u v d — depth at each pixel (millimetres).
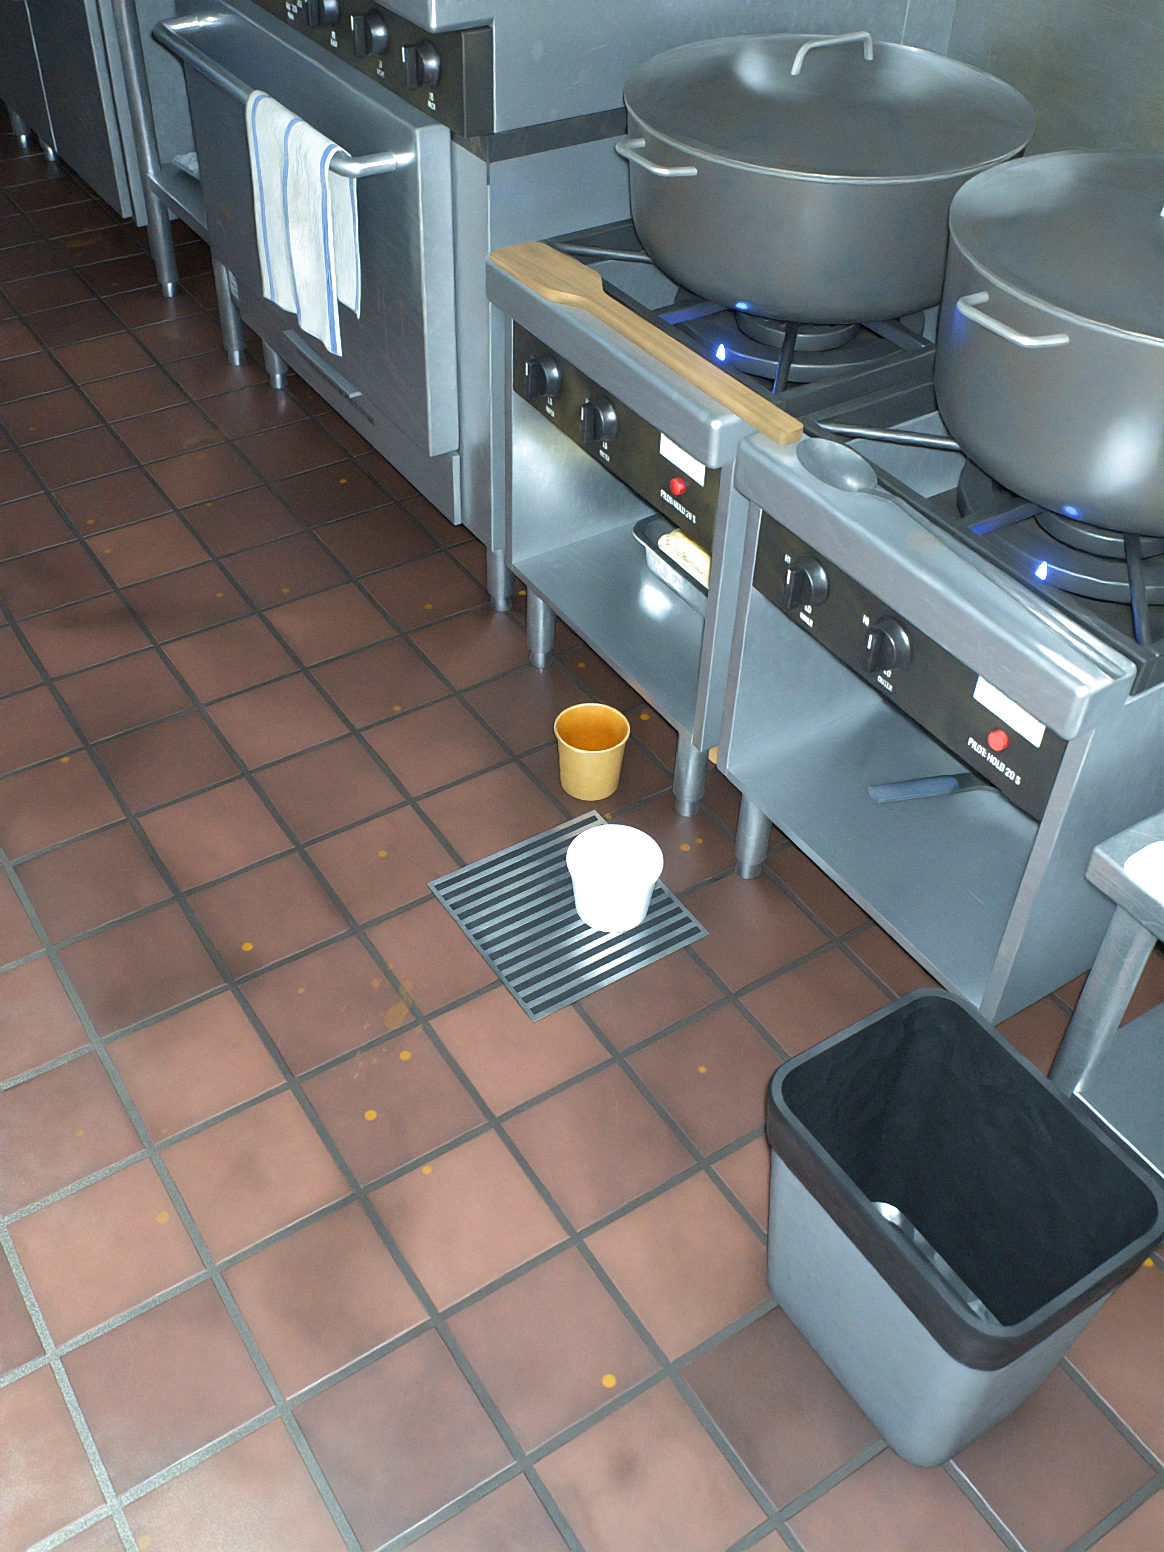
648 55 1775
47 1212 1497
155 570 2309
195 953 1749
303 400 2709
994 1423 1348
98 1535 1273
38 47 3005
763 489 1459
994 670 1271
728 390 1507
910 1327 1203
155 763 1987
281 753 2009
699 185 1527
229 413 2667
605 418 1689
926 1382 1220
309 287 1995
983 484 1496
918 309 1614
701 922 1808
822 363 1678
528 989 1722
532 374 1767
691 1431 1354
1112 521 1300
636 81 1639
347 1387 1375
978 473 1512
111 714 2057
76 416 2644
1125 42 1818
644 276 1898
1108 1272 1143
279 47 1991
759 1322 1433
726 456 1524
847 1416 1369
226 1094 1606
